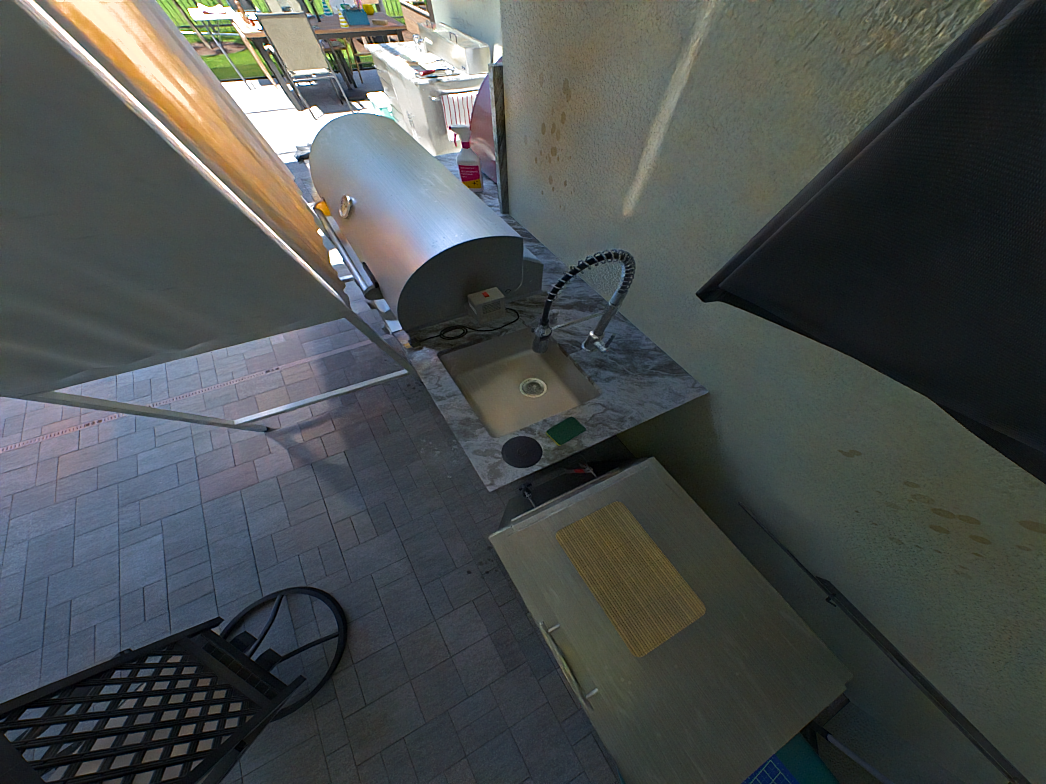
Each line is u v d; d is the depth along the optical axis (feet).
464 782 3.316
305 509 4.683
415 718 3.557
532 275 2.910
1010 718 2.018
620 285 1.897
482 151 4.137
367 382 5.123
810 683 1.791
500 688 3.713
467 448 2.338
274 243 2.194
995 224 0.586
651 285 2.538
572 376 3.121
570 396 3.442
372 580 4.240
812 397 1.902
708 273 2.021
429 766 3.368
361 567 4.316
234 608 4.031
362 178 2.721
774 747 1.650
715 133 1.533
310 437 5.282
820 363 1.743
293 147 10.815
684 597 1.979
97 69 1.309
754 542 3.522
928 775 2.922
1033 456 1.015
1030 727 1.934
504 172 3.468
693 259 2.057
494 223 2.342
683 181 1.810
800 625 1.989
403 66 7.277
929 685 2.440
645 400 2.612
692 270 2.113
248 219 1.983
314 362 6.097
